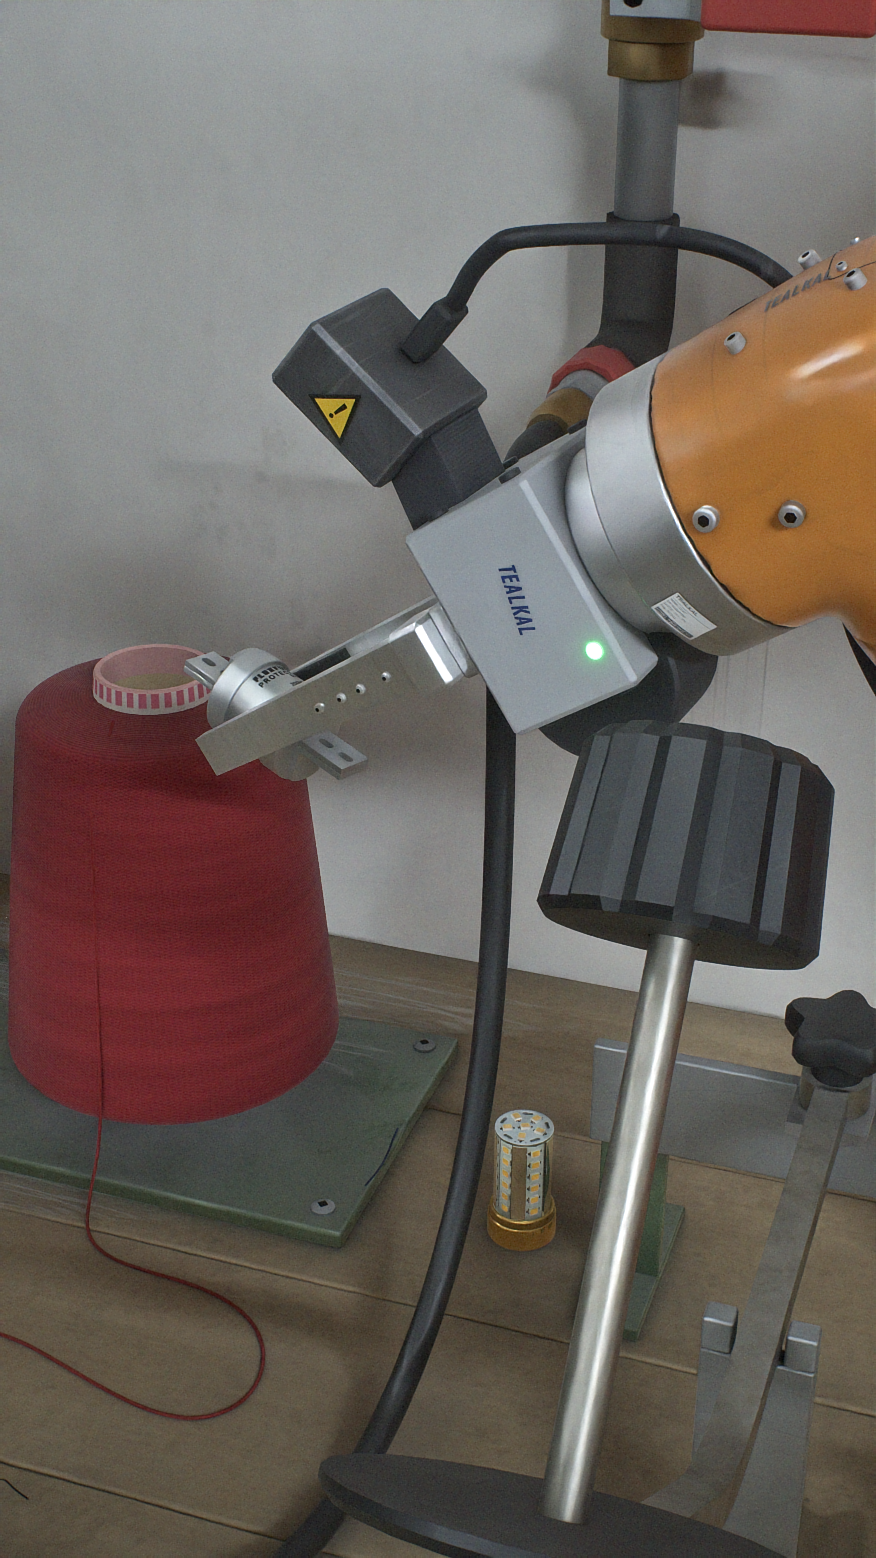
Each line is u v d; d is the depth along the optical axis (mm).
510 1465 683
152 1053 779
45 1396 710
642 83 738
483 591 537
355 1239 785
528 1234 776
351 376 539
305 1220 782
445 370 562
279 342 870
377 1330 740
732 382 483
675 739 325
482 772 928
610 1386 324
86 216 875
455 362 568
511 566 530
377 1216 797
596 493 507
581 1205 804
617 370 728
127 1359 726
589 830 328
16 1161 815
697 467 489
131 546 937
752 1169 717
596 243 534
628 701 550
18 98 862
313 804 965
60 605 964
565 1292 759
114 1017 775
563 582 525
